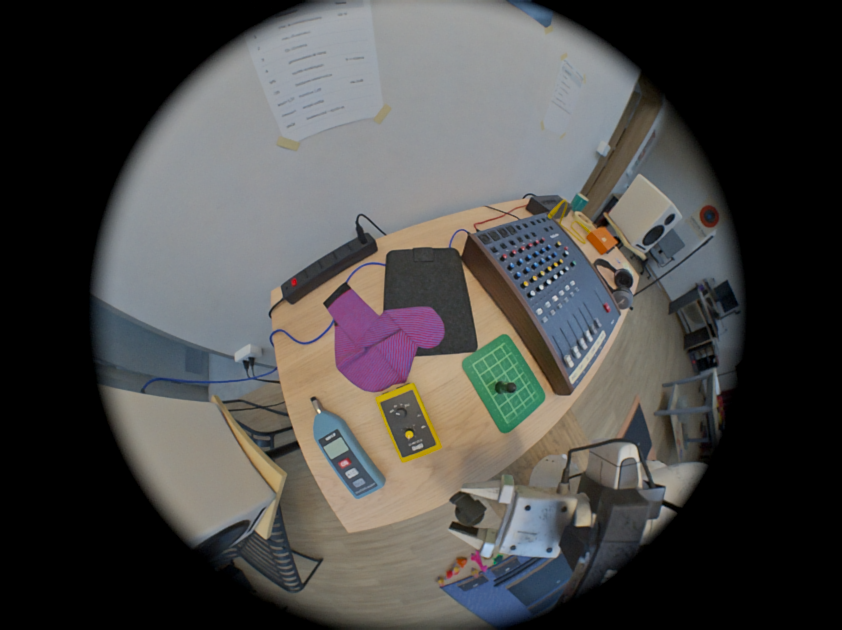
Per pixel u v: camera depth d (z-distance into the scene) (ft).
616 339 3.381
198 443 0.312
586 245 1.599
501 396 0.933
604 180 3.448
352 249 1.323
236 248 0.890
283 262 1.293
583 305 0.998
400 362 1.006
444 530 1.775
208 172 0.371
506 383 0.845
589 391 2.867
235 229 0.783
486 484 0.363
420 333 1.056
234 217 0.717
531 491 0.287
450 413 0.913
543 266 1.096
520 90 0.631
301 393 0.952
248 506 0.268
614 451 0.191
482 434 0.845
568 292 1.029
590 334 0.916
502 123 0.968
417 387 0.987
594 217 5.184
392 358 1.021
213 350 1.395
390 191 1.293
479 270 1.233
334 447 0.737
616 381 2.834
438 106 0.746
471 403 0.934
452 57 0.383
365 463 0.711
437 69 0.468
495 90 0.648
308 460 0.750
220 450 0.414
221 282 0.974
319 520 1.737
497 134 1.078
